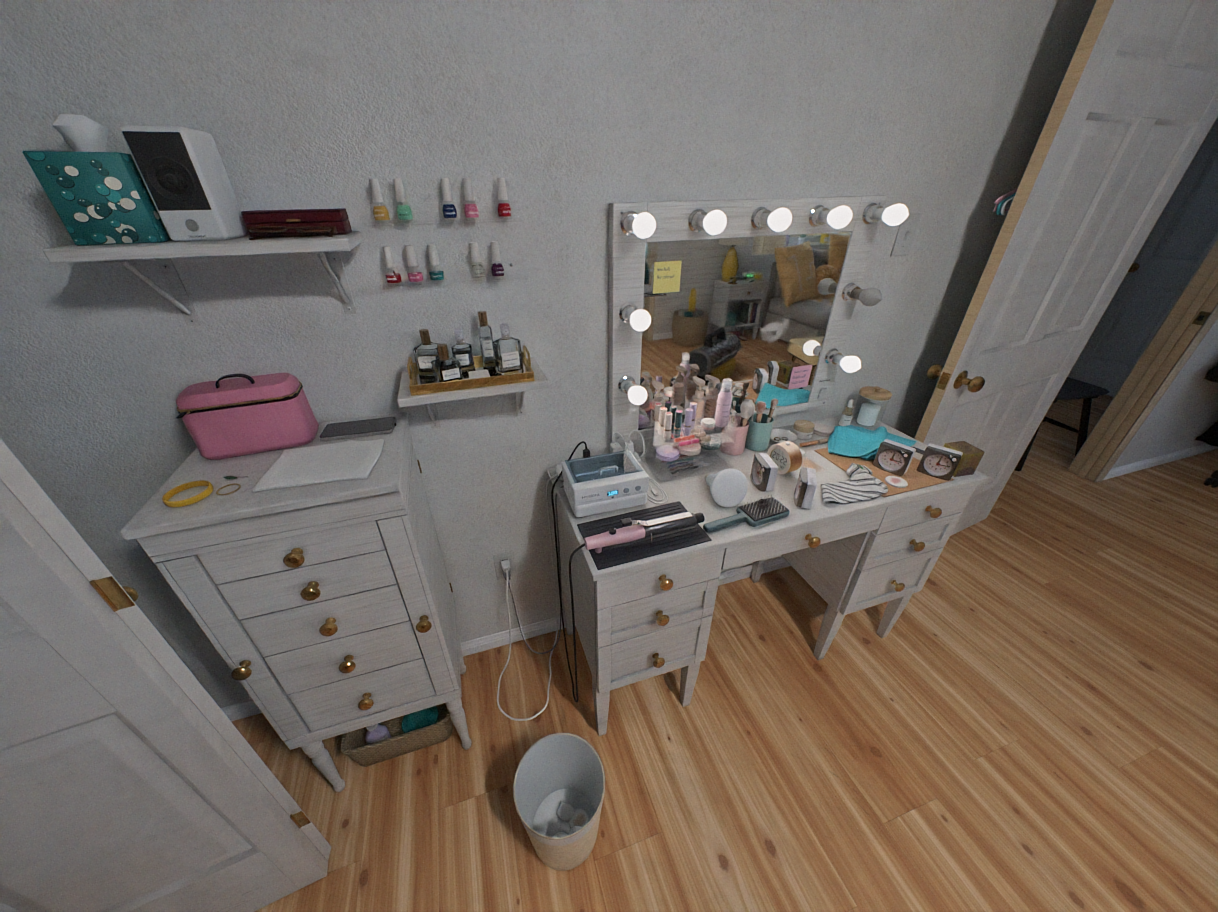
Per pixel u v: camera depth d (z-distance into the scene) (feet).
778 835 3.875
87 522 3.411
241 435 2.948
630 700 4.905
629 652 3.904
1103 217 4.603
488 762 4.397
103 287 2.781
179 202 2.395
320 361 3.354
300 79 2.599
